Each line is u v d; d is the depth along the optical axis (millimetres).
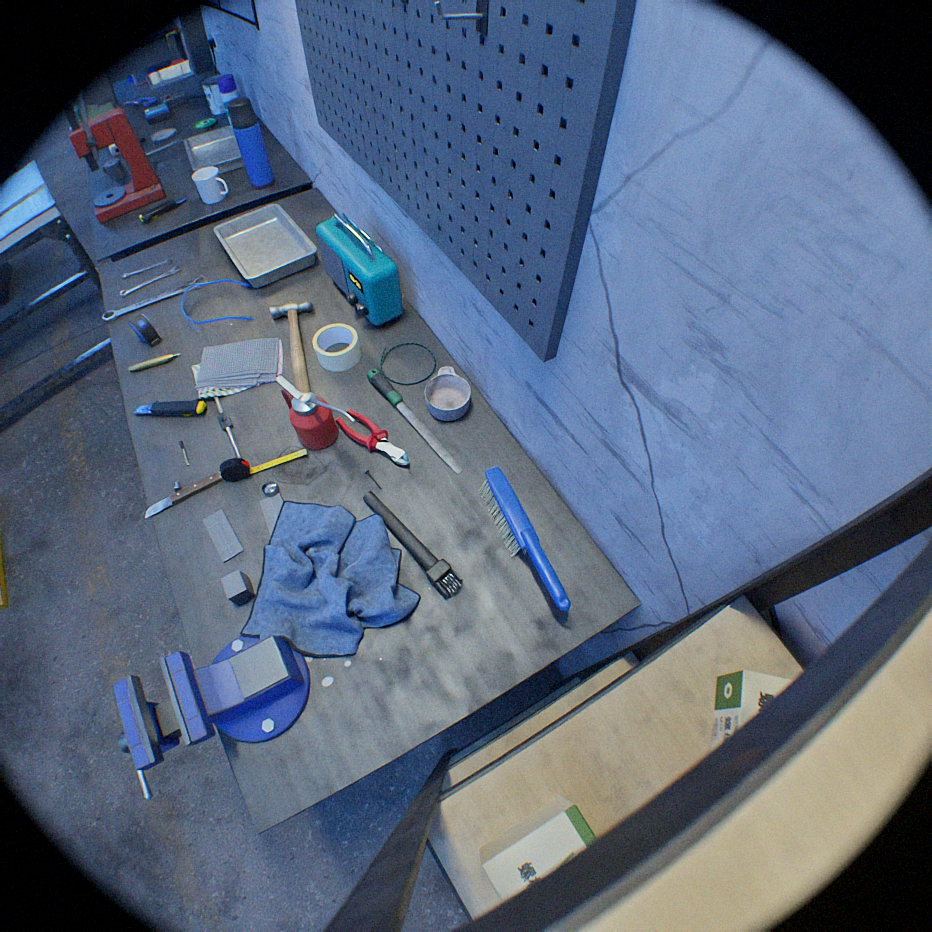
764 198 320
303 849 1253
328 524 812
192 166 1422
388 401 996
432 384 974
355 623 735
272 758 675
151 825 1260
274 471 914
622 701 464
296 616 771
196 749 1376
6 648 1495
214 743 1387
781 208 312
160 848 1230
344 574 783
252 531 853
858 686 104
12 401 1904
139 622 1564
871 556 353
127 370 1045
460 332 956
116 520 1750
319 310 1130
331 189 1289
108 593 1610
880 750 95
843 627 428
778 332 364
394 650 755
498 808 419
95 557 1676
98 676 1470
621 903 85
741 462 465
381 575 793
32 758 1321
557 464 841
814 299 324
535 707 1227
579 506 840
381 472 913
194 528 855
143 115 1792
